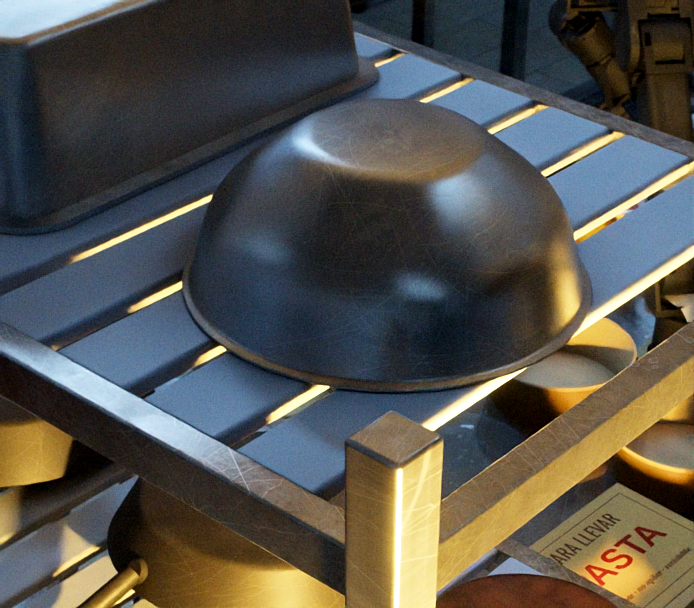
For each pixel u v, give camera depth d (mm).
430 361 753
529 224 774
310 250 743
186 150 931
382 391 751
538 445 727
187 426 721
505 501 699
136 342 775
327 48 1003
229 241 768
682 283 1788
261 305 755
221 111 944
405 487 618
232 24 928
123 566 1191
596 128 1004
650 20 1779
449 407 750
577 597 1168
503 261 757
